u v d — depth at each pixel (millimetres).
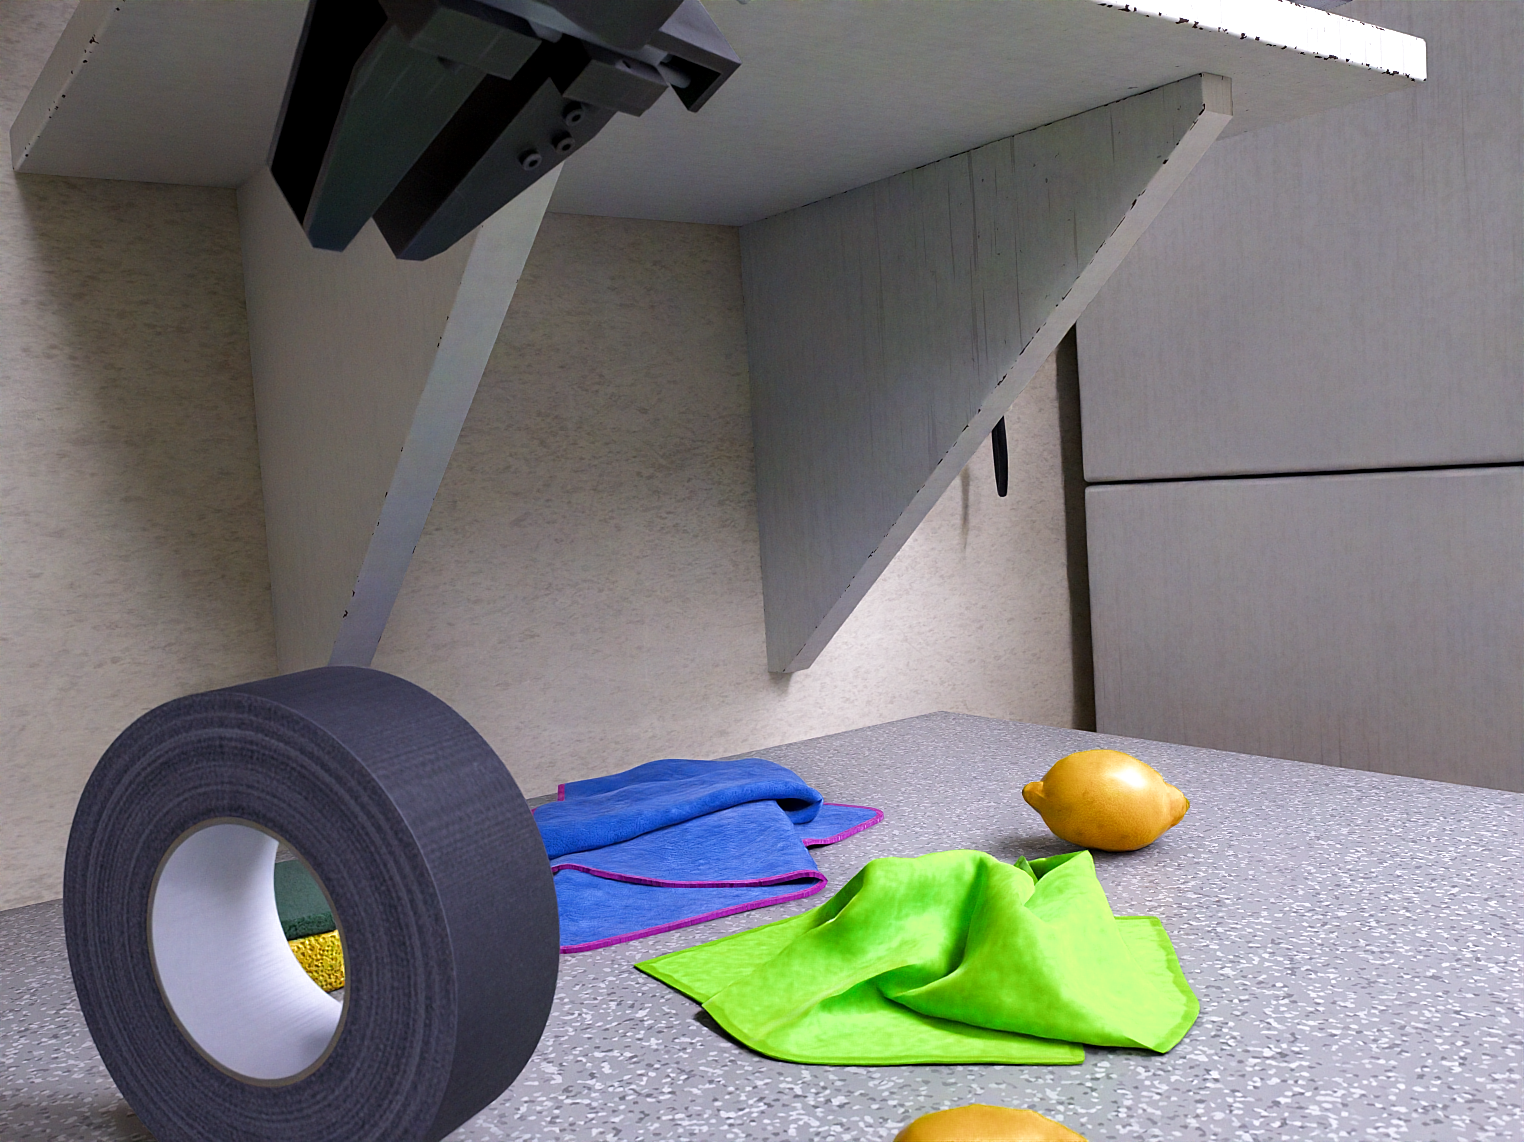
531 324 841
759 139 700
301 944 516
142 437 707
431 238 379
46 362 680
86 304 690
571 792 821
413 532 622
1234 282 975
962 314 768
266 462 732
